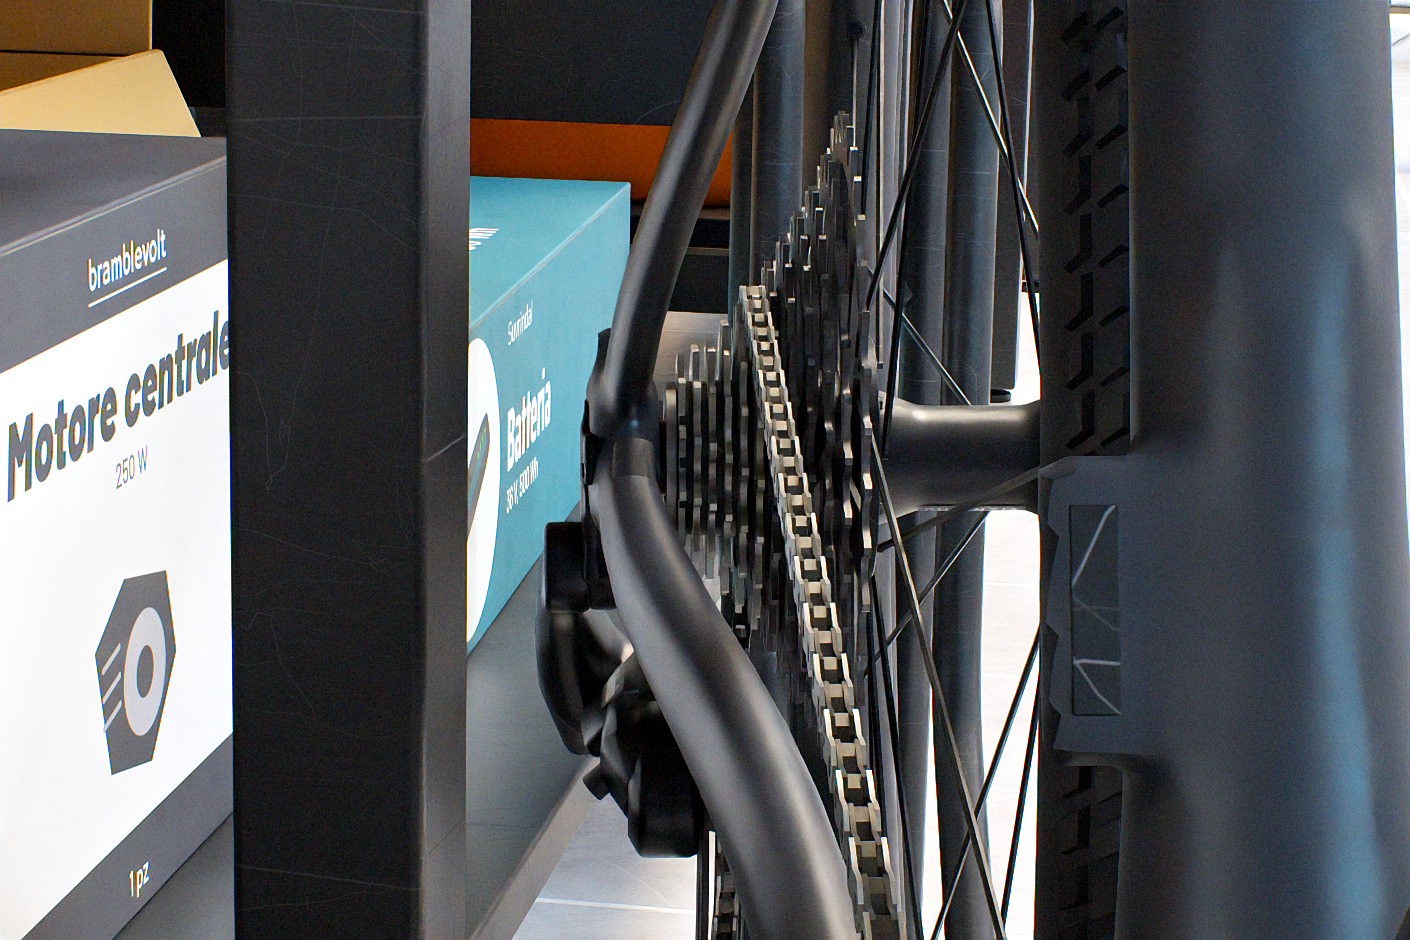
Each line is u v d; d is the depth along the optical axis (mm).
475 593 1162
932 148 1139
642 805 786
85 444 835
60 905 836
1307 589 392
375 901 649
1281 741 390
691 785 787
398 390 625
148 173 901
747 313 759
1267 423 393
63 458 819
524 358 1239
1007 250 2594
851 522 721
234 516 636
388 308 622
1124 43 453
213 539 949
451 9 628
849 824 480
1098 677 395
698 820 788
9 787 794
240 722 645
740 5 621
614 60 1626
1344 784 391
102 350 843
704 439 775
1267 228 394
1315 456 393
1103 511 396
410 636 636
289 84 615
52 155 934
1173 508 396
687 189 679
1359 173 399
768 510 775
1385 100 404
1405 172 4125
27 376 791
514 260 1270
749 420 776
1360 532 395
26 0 1506
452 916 675
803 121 1018
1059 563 396
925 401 1159
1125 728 395
